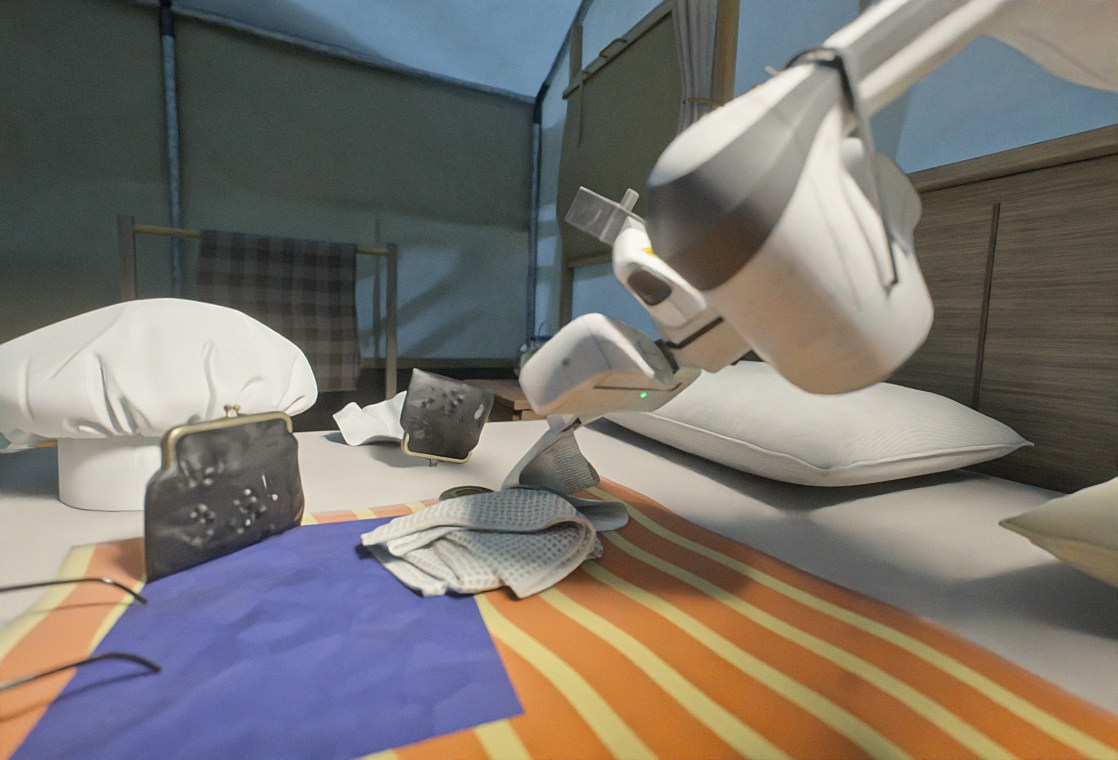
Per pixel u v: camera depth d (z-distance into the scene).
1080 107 0.795
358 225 2.215
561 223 2.126
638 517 0.540
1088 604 0.404
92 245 1.829
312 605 0.349
